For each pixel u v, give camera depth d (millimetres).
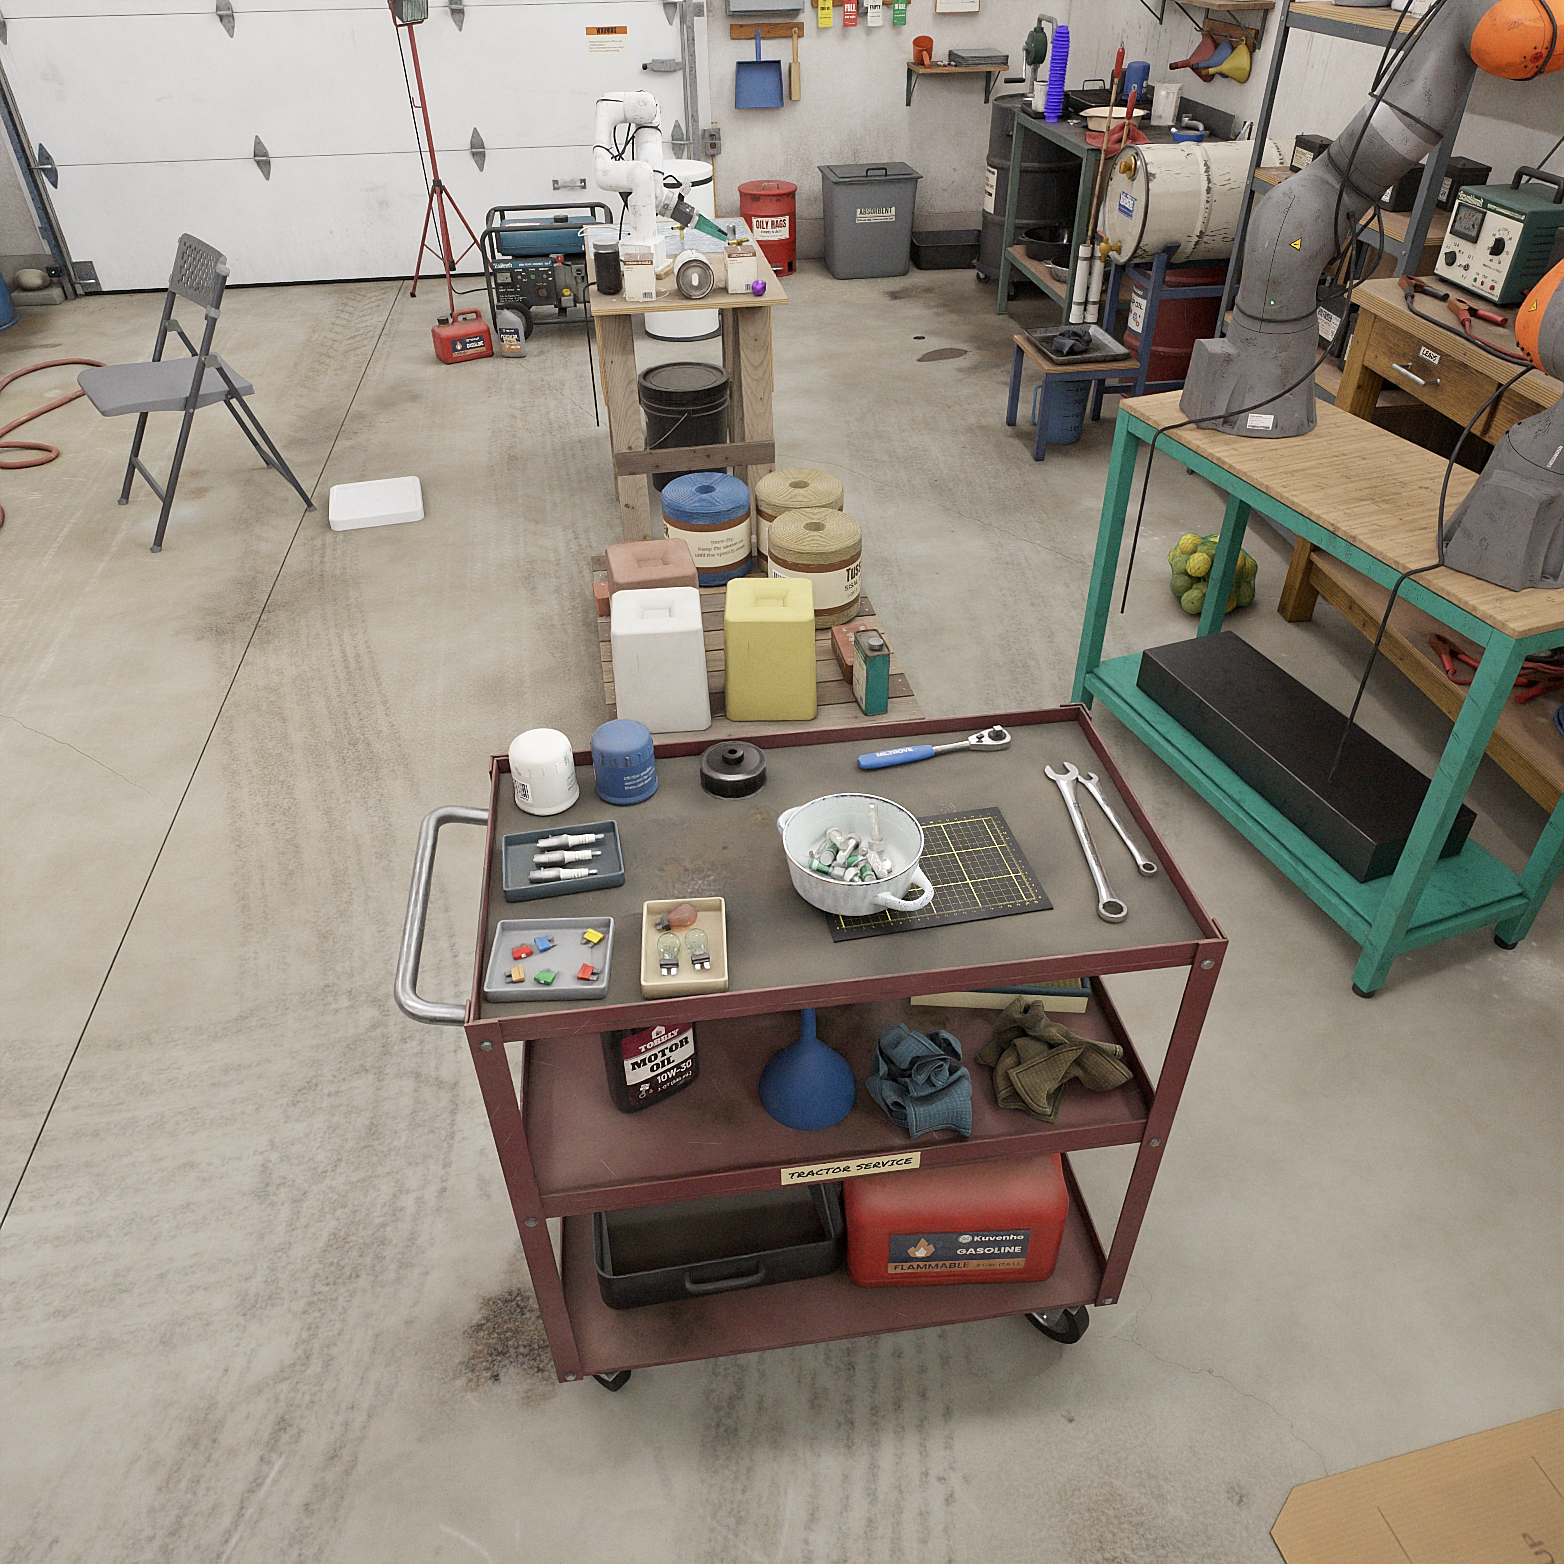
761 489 3235
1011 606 3441
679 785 1438
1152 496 4028
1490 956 2318
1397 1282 1789
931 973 1164
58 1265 1839
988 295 5947
